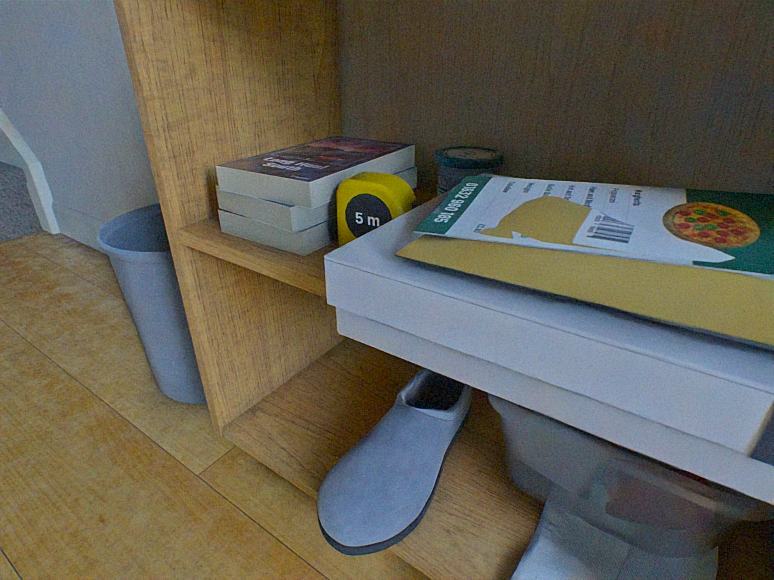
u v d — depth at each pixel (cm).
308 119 56.3
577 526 45.8
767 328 18.1
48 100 111.9
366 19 53.5
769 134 36.9
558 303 21.7
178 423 68.8
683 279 20.5
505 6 44.5
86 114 103.5
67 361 82.3
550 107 45.7
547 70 44.5
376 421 59.3
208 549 51.6
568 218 25.8
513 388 23.1
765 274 19.6
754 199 25.9
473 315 22.4
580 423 21.7
